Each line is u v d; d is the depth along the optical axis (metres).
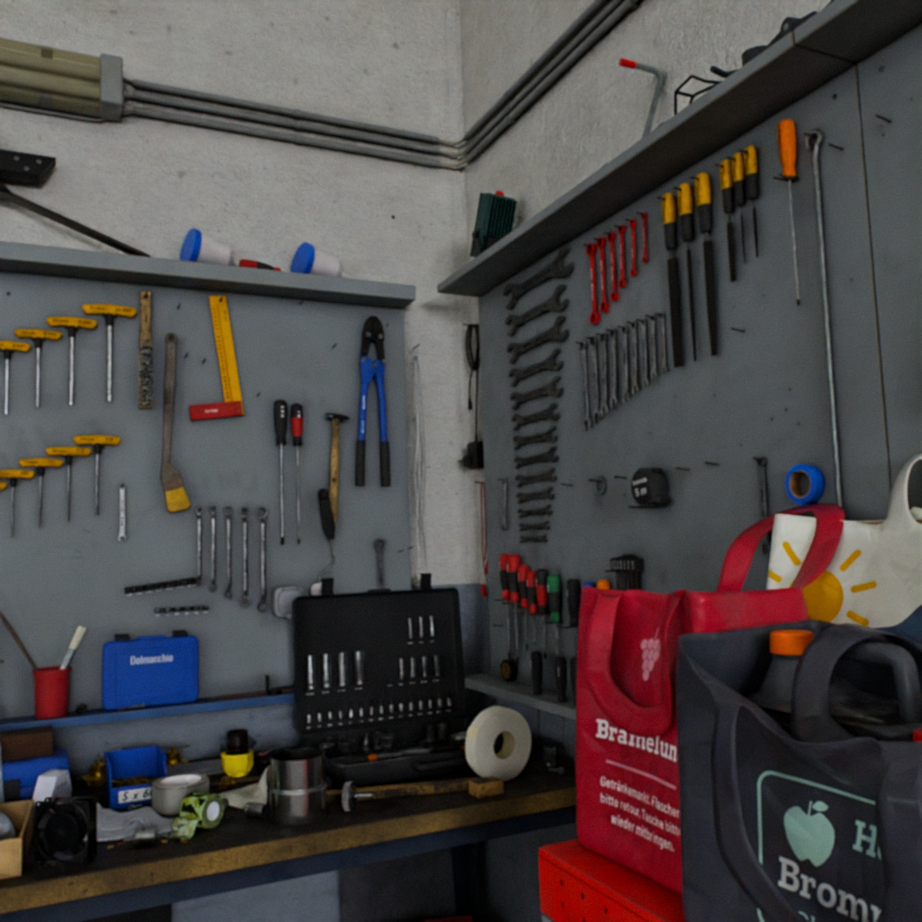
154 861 1.350
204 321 2.112
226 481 2.095
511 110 2.194
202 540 2.057
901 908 0.614
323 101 2.340
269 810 1.590
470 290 2.257
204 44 2.215
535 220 1.808
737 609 1.034
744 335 1.422
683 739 0.925
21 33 2.030
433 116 2.485
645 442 1.657
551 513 1.961
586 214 1.761
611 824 1.132
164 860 1.356
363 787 1.723
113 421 1.999
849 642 0.856
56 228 2.020
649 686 1.093
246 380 2.142
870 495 1.199
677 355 1.551
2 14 2.016
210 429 2.092
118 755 1.788
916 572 1.060
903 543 1.091
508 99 2.211
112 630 1.952
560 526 1.931
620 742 1.135
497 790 1.642
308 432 2.196
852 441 1.227
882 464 1.182
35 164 1.958
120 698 1.896
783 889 0.830
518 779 1.743
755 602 1.060
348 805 1.552
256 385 2.151
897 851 0.613
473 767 1.724
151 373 2.010
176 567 2.025
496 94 2.305
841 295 1.247
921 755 0.617
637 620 1.147
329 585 2.087
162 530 2.020
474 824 1.587
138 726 1.986
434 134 2.480
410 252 2.408
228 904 2.029
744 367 1.421
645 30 1.722
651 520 1.637
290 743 2.129
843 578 1.146
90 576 1.944
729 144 1.459
